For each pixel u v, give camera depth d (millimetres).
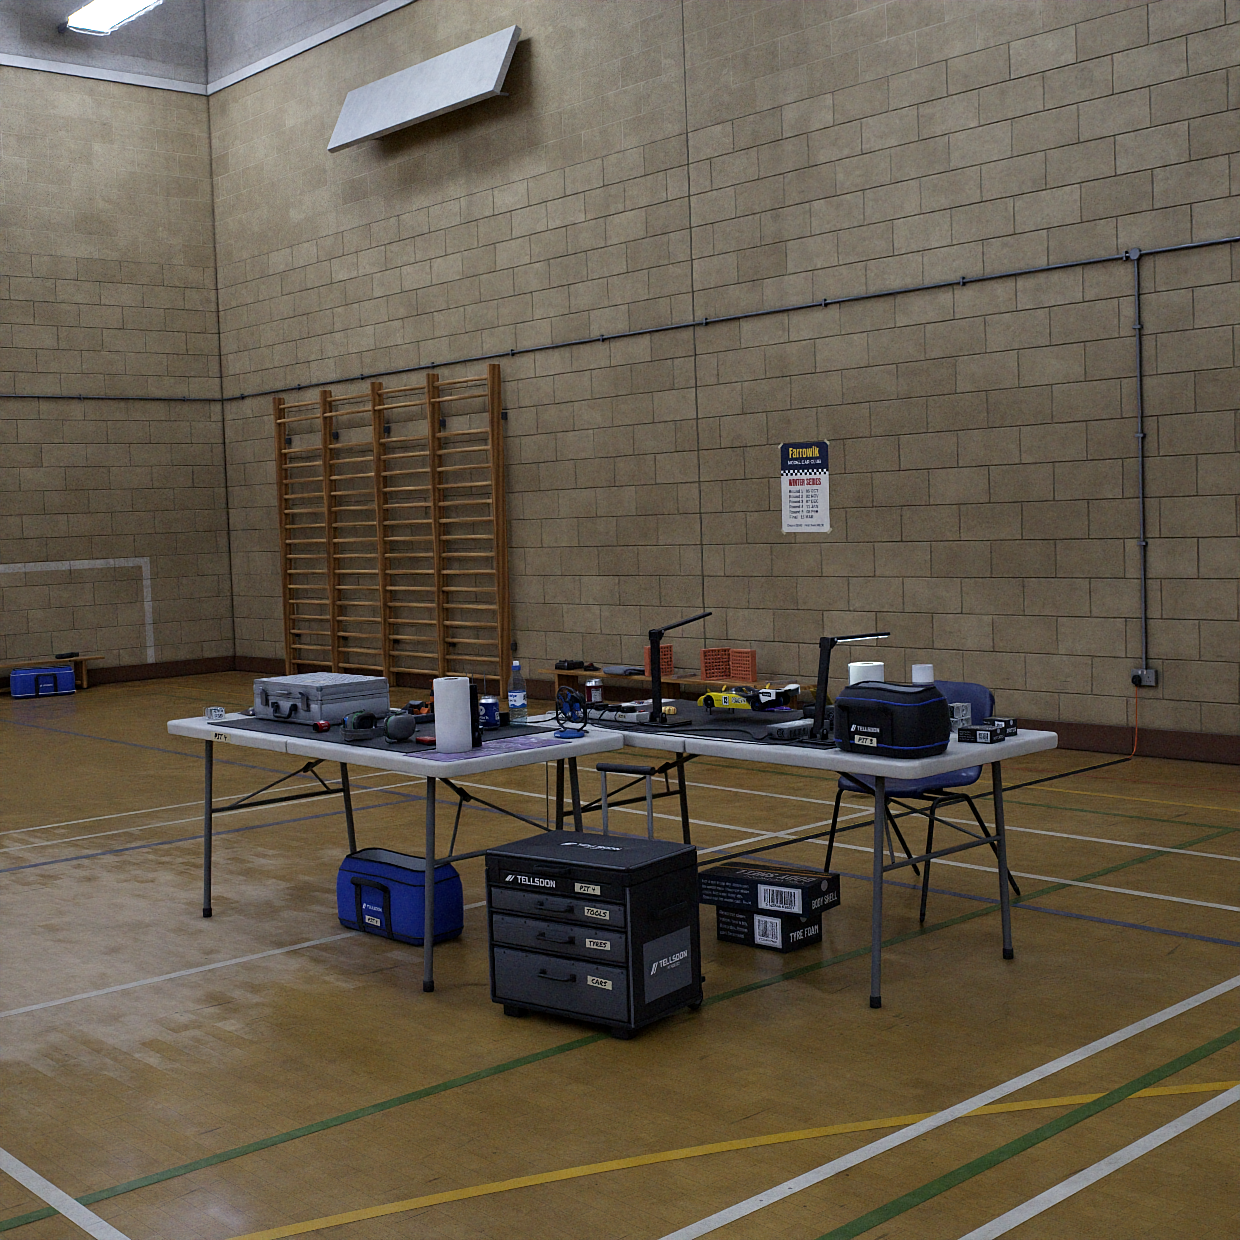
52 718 12974
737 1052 4374
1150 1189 3393
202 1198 3533
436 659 14108
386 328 14339
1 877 6960
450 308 13623
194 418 16414
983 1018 4578
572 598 12691
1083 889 6041
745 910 5440
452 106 12808
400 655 14320
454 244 13519
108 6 14327
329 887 6556
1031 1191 3411
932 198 9898
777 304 10898
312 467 15409
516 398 13043
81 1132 3947
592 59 12101
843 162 10394
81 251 15574
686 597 11741
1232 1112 3797
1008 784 8337
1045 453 9429
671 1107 3985
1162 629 8946
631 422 12050
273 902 6327
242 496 16444
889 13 10040
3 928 6047
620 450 12161
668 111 11542
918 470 10124
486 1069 4309
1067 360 9278
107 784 9453
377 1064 4382
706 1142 3754
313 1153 3770
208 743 6114
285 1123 3968
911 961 5182
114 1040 4663
